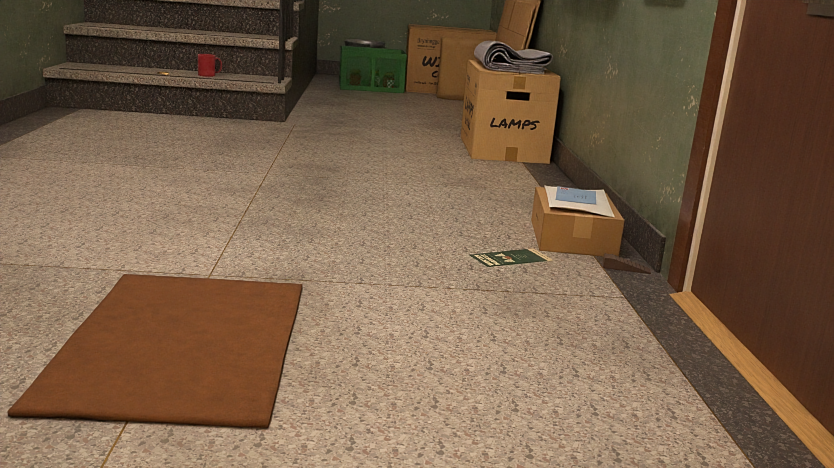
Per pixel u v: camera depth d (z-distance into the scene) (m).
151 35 3.906
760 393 1.512
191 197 2.484
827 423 1.375
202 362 1.444
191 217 2.292
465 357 1.569
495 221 2.482
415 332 1.663
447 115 4.352
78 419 1.261
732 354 1.662
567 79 3.279
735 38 1.798
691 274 1.970
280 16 3.690
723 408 1.451
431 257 2.117
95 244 2.021
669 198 2.101
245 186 2.654
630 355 1.634
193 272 1.890
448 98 4.930
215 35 3.968
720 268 1.820
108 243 2.035
